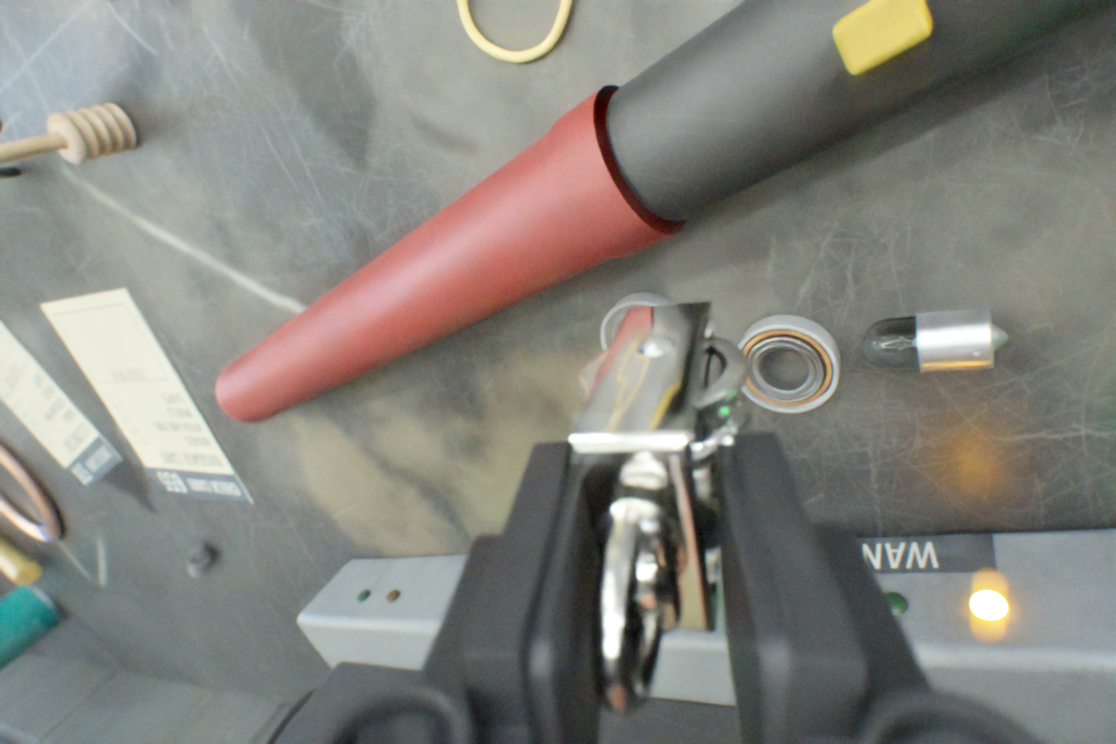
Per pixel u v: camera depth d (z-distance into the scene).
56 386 0.456
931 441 0.193
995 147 0.151
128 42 0.259
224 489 0.417
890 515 0.211
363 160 0.236
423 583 0.321
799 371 0.200
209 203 0.286
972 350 0.159
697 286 0.201
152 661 0.713
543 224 0.168
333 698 0.319
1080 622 0.160
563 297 0.226
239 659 0.577
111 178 0.309
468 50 0.197
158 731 0.644
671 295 0.207
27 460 0.566
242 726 0.585
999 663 0.163
